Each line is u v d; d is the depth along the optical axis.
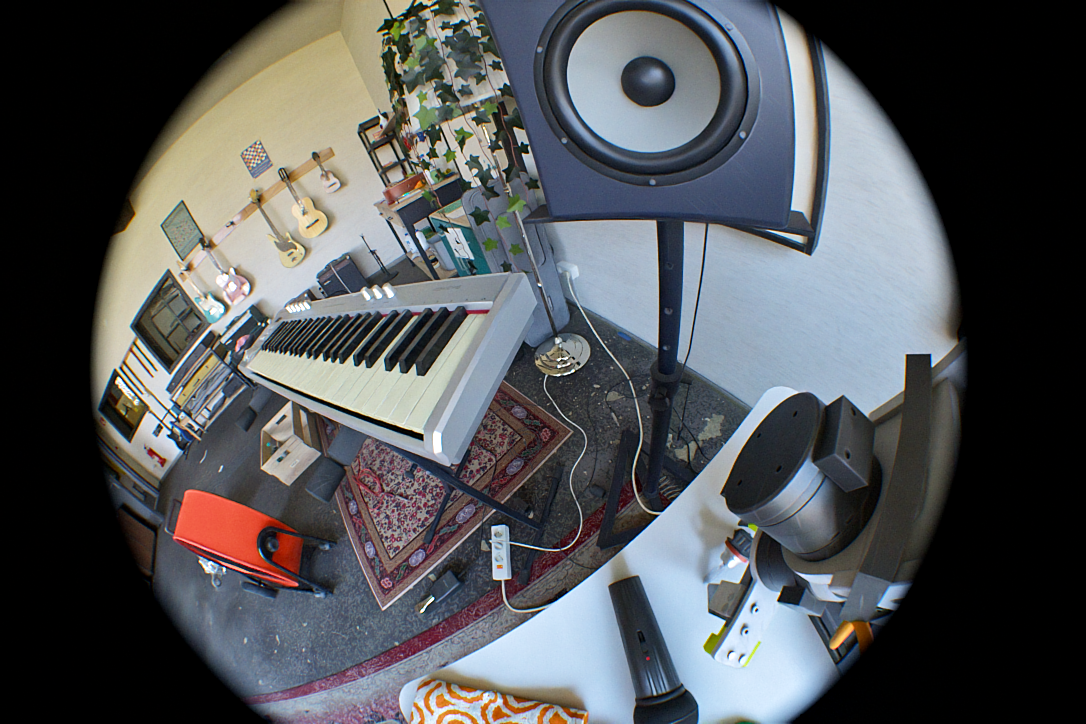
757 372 0.914
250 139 1.845
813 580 0.066
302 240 2.890
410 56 0.518
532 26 0.128
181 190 1.536
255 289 2.786
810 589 0.082
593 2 0.096
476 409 0.267
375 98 2.302
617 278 1.330
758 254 0.671
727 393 1.099
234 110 1.480
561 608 0.231
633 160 0.180
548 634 0.216
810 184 0.386
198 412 2.507
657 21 0.098
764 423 0.110
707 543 0.228
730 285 0.825
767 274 0.681
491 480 1.222
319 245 3.049
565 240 1.488
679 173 0.173
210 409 2.927
